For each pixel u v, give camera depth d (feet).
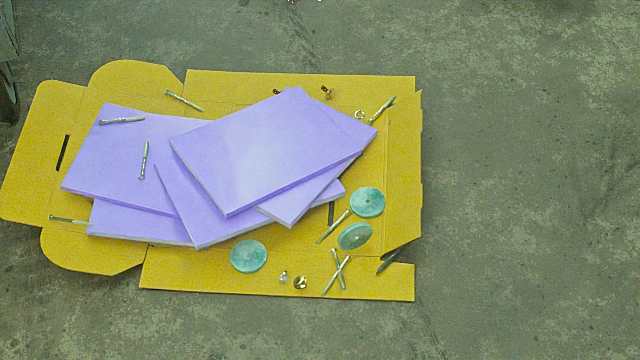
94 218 3.725
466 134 4.120
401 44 4.502
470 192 3.914
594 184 3.915
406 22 4.600
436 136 4.119
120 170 3.869
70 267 3.597
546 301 3.566
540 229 3.780
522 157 4.024
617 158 4.000
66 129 4.060
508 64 4.387
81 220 3.792
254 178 3.755
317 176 3.817
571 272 3.644
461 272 3.664
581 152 4.029
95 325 3.575
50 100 4.129
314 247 3.754
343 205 3.882
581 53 4.415
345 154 3.878
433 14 4.630
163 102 4.266
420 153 3.831
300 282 3.573
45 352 3.509
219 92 4.327
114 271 3.628
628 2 4.631
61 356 3.496
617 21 4.546
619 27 4.519
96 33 4.637
